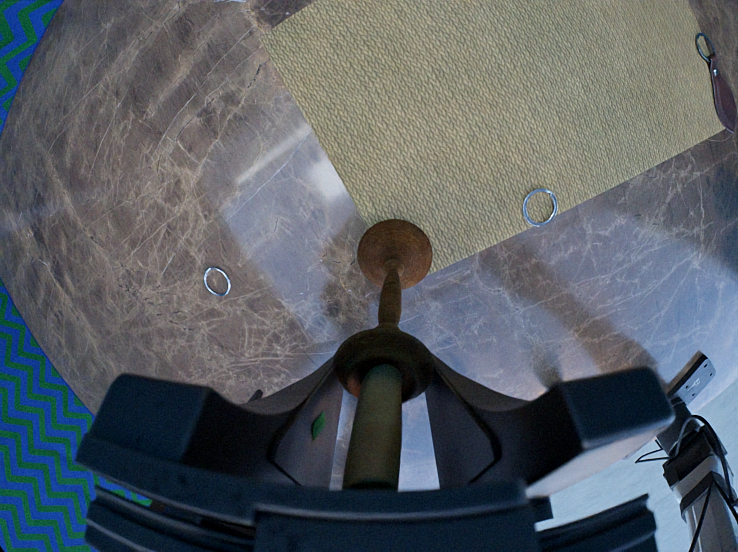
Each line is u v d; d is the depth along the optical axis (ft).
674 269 0.728
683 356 0.848
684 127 0.550
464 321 0.871
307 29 0.601
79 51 0.623
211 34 0.621
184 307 0.964
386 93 0.651
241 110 0.703
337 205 0.780
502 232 0.748
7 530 0.465
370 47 0.610
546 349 0.883
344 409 1.059
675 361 0.860
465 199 0.728
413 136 0.684
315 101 0.672
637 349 0.854
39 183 0.841
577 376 0.916
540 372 0.920
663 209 0.667
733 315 0.749
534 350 0.888
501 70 0.597
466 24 0.563
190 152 0.756
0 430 0.786
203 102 0.699
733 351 0.812
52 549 0.651
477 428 0.210
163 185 0.801
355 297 0.875
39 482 0.860
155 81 0.676
